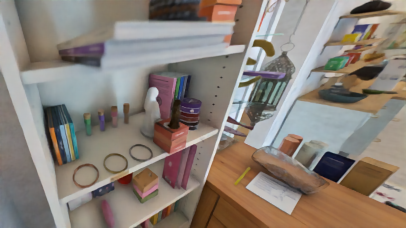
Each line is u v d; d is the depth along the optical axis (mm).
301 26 1200
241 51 355
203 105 485
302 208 445
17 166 491
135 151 390
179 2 155
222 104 430
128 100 566
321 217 420
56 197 265
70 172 340
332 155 538
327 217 419
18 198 538
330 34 1288
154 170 636
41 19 357
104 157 378
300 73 1282
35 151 214
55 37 384
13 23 221
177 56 156
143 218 463
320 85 1777
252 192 502
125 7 432
